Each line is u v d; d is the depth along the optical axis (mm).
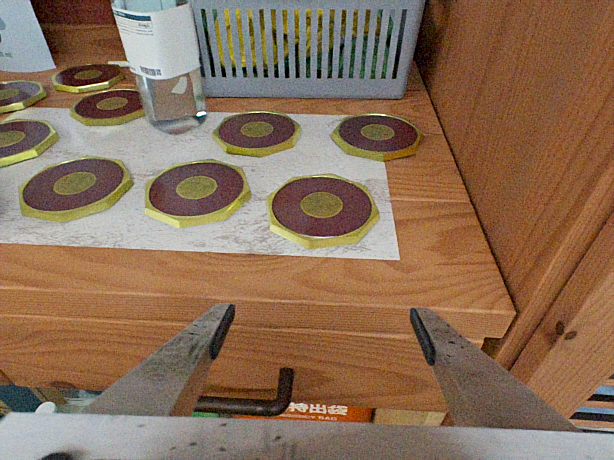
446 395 126
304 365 348
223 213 355
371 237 342
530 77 286
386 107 534
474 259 323
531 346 293
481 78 378
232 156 443
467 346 138
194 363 128
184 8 405
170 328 325
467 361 129
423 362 332
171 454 70
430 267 317
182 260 326
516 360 322
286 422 77
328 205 363
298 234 333
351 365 343
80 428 76
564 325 255
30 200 372
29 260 327
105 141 470
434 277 309
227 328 161
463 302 291
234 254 330
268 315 306
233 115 499
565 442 72
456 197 385
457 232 347
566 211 237
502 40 336
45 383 405
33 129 476
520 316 287
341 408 775
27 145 448
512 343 307
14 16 590
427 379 349
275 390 382
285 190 380
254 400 331
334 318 303
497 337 304
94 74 610
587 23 226
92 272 317
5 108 524
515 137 305
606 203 218
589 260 234
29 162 437
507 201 313
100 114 505
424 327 153
